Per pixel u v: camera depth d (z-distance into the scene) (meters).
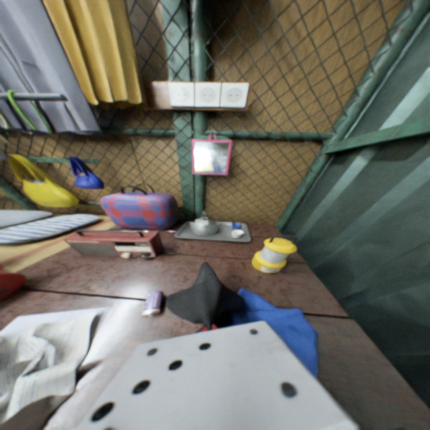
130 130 0.555
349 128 0.497
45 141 0.607
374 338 0.341
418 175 0.298
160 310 0.291
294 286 0.367
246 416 0.051
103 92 0.421
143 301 0.309
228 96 0.438
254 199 0.790
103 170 0.732
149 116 0.512
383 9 0.327
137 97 0.426
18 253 0.452
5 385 0.163
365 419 0.169
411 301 0.289
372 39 0.383
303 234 0.692
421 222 0.294
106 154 0.669
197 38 0.377
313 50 0.404
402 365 0.267
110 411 0.058
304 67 0.428
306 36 0.363
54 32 0.343
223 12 0.371
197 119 0.506
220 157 0.559
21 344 0.215
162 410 0.056
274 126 0.540
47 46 0.352
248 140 0.581
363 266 0.394
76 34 0.340
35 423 0.152
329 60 0.415
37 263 0.414
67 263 0.419
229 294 0.219
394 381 0.202
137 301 0.308
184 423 0.051
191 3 0.344
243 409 0.053
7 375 0.169
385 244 0.351
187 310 0.163
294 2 0.353
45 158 0.647
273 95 0.478
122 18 0.325
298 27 0.378
